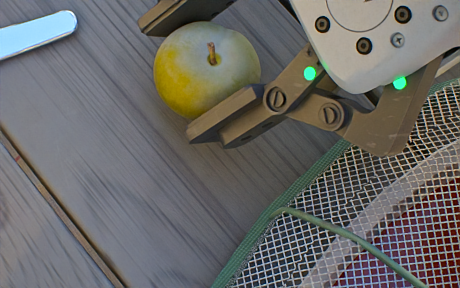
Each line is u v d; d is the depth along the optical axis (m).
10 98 0.390
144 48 0.399
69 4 0.405
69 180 0.380
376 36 0.290
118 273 0.370
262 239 0.374
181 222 0.376
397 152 0.313
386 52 0.289
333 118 0.316
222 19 0.404
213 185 0.381
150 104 0.391
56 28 0.396
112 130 0.387
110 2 0.405
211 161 0.384
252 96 0.331
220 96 0.355
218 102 0.357
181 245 0.373
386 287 0.357
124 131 0.387
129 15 0.404
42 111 0.389
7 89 0.392
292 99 0.323
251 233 0.361
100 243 0.373
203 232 0.375
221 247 0.373
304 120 0.326
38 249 0.372
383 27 0.288
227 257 0.372
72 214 0.377
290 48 0.401
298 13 0.311
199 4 0.358
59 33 0.396
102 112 0.390
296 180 0.369
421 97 0.305
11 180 0.380
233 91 0.356
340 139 0.375
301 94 0.321
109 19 0.403
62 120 0.388
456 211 0.367
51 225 0.375
